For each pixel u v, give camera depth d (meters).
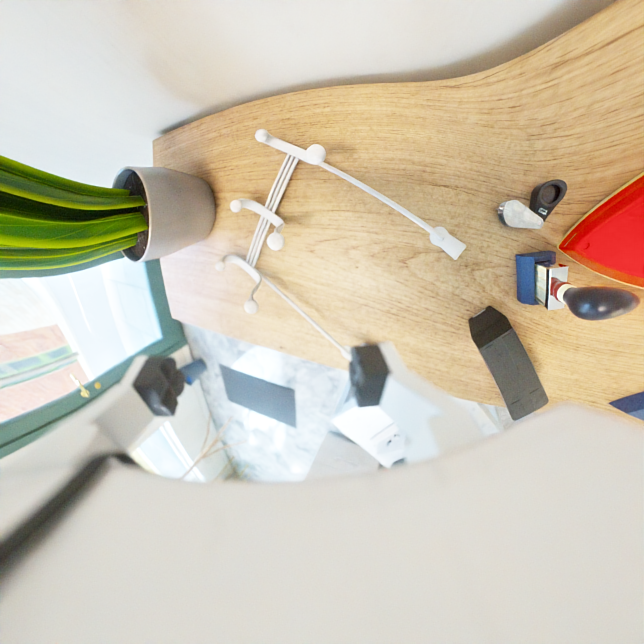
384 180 0.243
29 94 0.261
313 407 1.657
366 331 0.337
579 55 0.142
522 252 0.212
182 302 0.478
